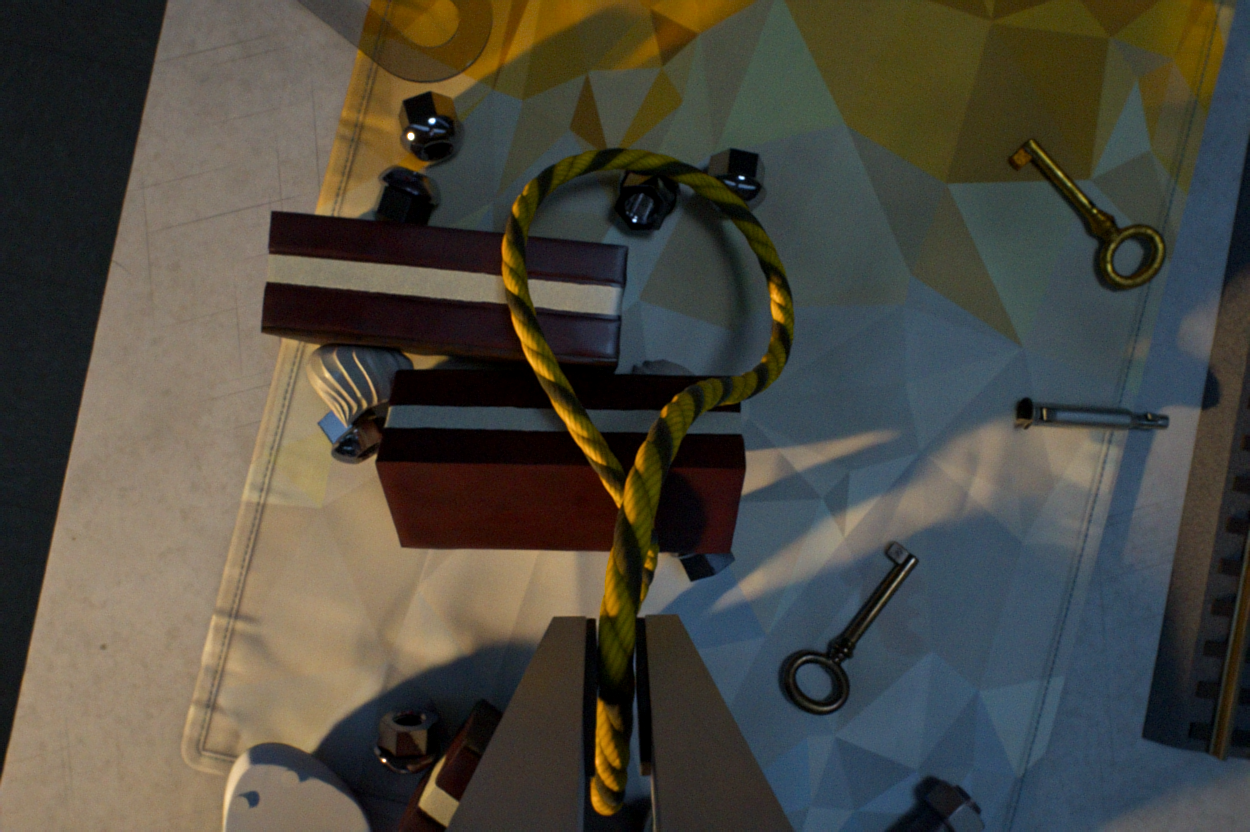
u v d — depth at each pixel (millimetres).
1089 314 372
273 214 302
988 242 370
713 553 335
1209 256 379
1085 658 377
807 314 366
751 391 270
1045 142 371
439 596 359
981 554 371
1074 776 378
